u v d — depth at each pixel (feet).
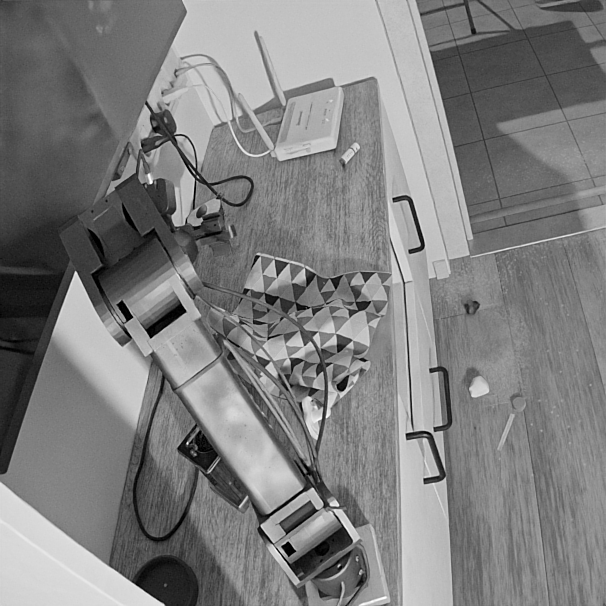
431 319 4.792
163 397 3.172
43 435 2.439
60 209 2.221
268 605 2.276
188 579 2.402
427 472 3.275
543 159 6.290
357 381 2.808
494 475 4.405
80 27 2.511
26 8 2.149
